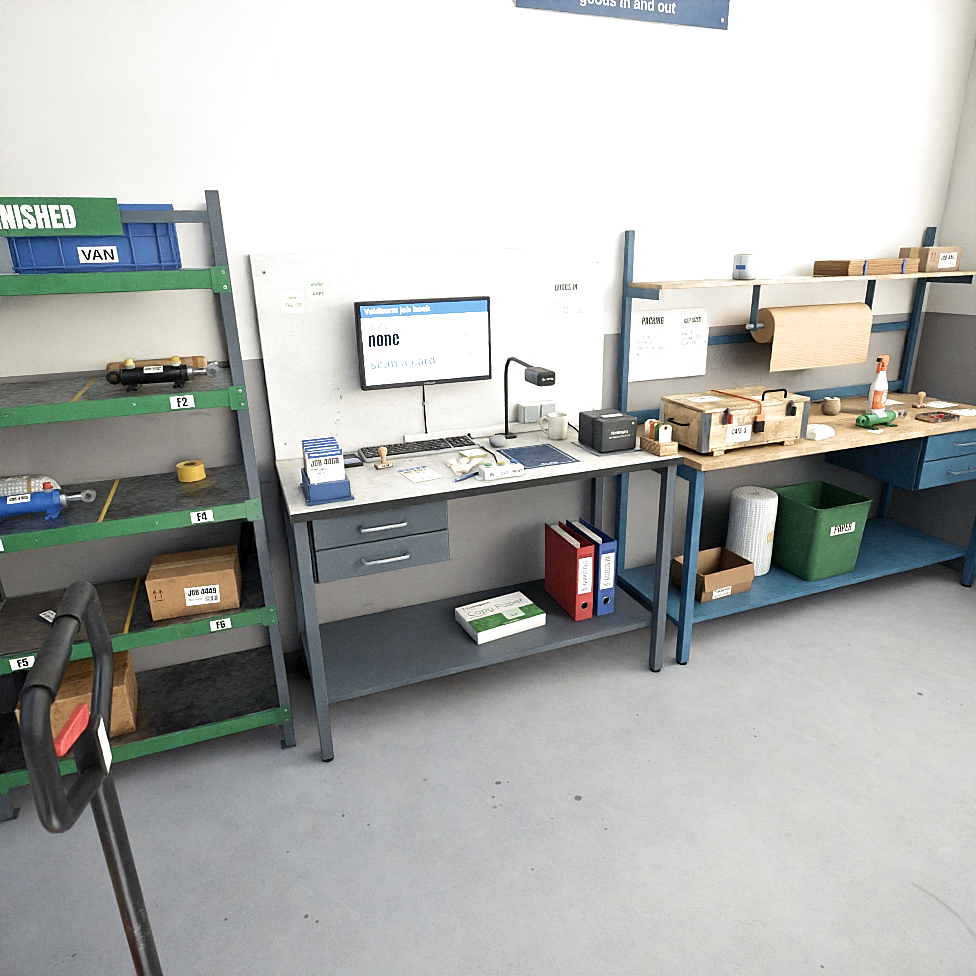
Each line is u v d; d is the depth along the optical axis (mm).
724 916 1724
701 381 3089
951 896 1763
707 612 2810
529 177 2524
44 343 2123
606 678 2690
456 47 2301
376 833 1994
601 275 2715
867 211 3146
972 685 2598
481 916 1738
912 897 1763
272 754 2320
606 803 2083
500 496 2884
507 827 2004
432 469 2324
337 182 2291
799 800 2078
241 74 2101
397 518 2106
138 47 1989
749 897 1772
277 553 2600
